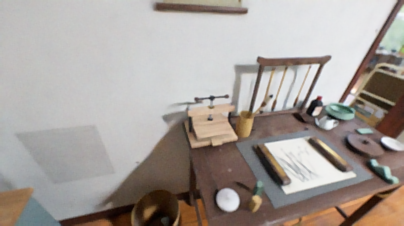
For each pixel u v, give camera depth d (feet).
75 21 1.821
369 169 2.333
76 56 2.003
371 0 2.635
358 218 3.362
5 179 2.678
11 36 1.751
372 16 2.807
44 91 2.122
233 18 2.237
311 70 3.114
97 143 2.752
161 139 3.079
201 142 2.464
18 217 1.539
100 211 3.769
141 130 2.849
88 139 2.661
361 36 2.981
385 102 6.831
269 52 2.668
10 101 2.083
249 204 1.834
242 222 1.681
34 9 1.684
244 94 3.008
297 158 2.406
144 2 1.888
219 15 2.170
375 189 2.078
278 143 2.634
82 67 2.085
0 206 1.552
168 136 3.083
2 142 2.338
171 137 3.116
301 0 2.344
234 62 2.602
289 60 2.467
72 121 2.438
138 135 2.891
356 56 3.220
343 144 2.728
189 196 4.192
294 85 3.211
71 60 2.012
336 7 2.543
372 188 2.087
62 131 2.475
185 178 3.944
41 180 2.876
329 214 4.268
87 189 3.289
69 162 2.808
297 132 2.897
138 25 1.995
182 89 2.623
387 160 2.493
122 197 3.715
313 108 3.265
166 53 2.258
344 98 3.781
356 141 2.647
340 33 2.826
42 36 1.817
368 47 3.172
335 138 2.841
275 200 1.878
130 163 3.207
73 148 2.679
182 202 4.302
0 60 1.836
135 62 2.217
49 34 1.823
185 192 4.250
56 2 1.698
